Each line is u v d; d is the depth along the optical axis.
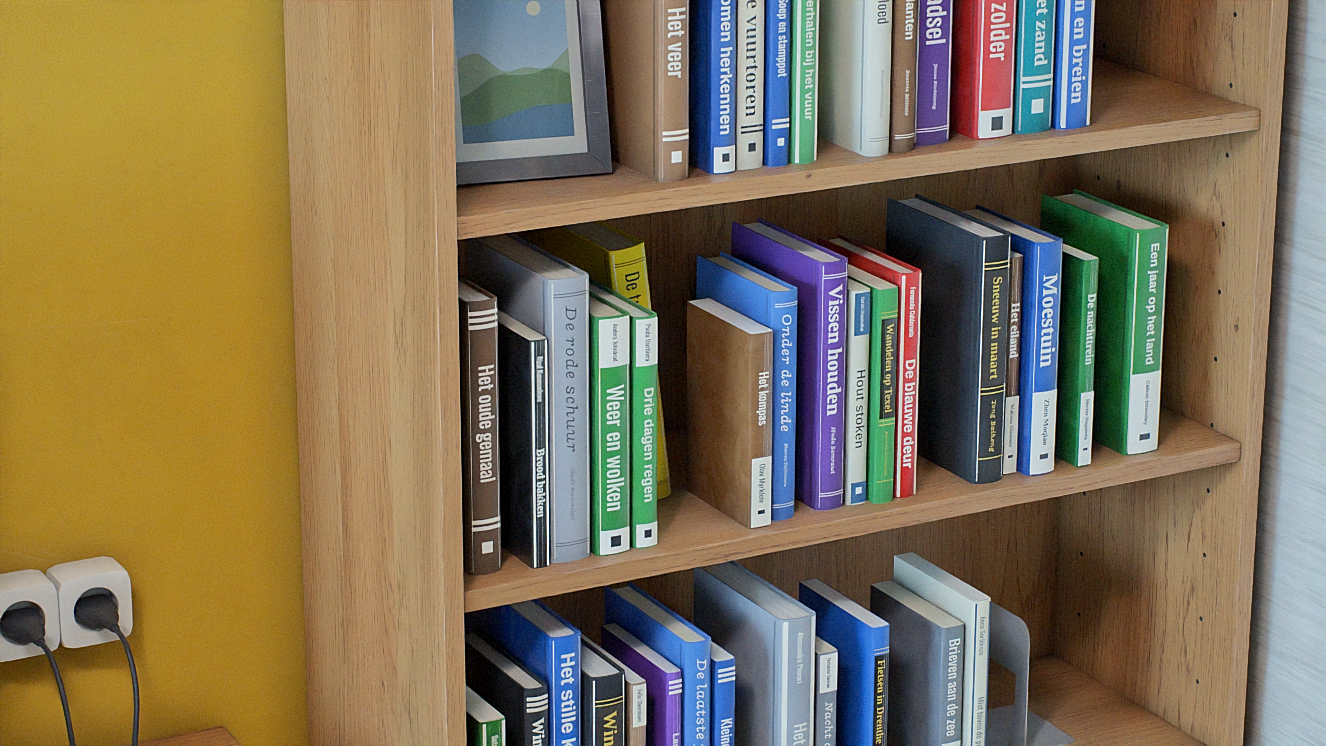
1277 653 3.024
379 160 2.562
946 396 2.854
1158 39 2.969
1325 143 2.856
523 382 2.602
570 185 2.591
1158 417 2.916
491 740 2.658
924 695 2.918
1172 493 3.053
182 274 2.732
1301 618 2.984
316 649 2.849
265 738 2.893
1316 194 2.877
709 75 2.605
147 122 2.680
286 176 2.754
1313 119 2.866
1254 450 2.949
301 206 2.726
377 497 2.670
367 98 2.565
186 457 2.780
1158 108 2.855
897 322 2.756
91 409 2.726
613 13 2.629
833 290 2.714
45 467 2.720
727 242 2.950
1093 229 2.901
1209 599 3.025
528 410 2.602
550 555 2.652
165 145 2.693
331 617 2.804
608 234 2.755
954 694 2.897
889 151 2.701
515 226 2.523
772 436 2.726
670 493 2.798
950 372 2.842
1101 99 2.888
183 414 2.768
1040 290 2.807
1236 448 2.945
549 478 2.632
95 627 2.713
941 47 2.701
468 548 2.620
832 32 2.703
